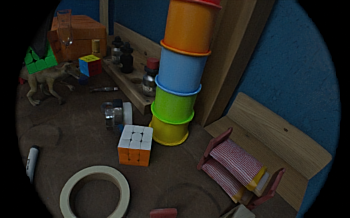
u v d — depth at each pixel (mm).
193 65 218
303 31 270
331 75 251
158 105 279
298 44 288
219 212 234
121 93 446
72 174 229
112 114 273
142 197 230
